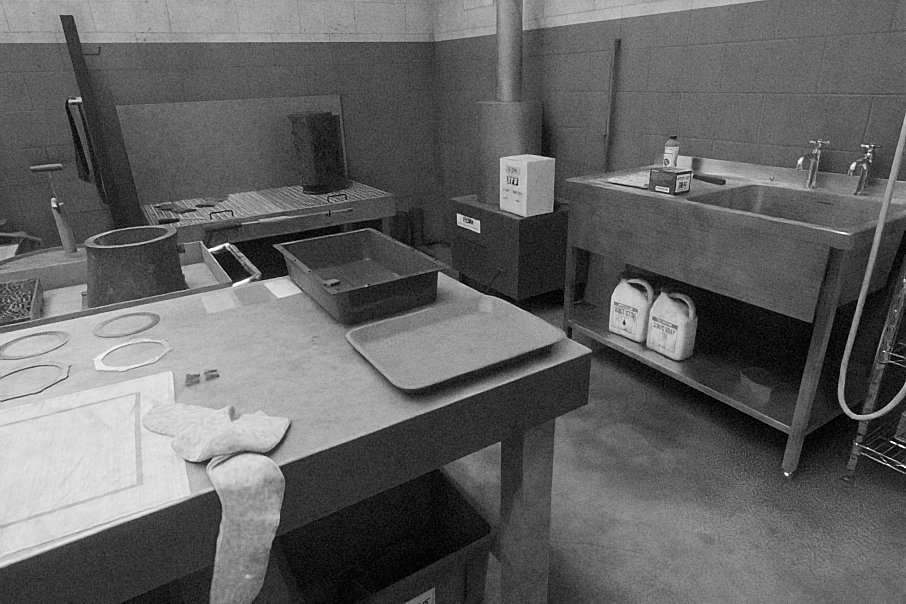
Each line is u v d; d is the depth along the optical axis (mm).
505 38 3134
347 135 4219
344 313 1126
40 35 3128
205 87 3630
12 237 3085
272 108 3859
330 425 812
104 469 734
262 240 4125
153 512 664
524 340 1041
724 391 2153
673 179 2184
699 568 1640
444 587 1221
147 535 669
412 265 1326
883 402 2215
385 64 4206
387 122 4354
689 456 2111
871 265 1669
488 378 922
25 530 638
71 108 3299
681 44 2607
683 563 1658
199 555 714
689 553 1692
